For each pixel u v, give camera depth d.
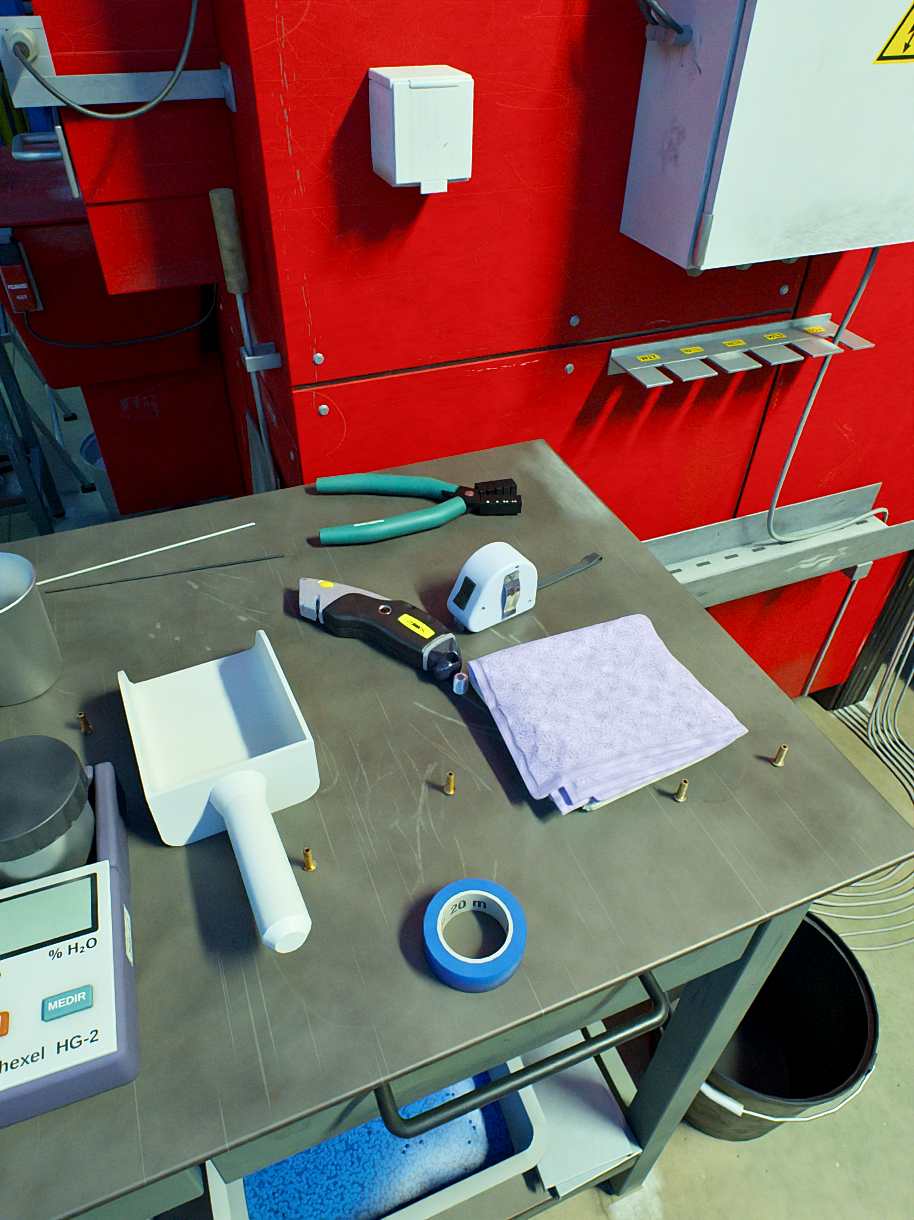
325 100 0.665
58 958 0.408
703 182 0.707
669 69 0.712
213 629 0.649
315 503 0.787
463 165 0.677
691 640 0.649
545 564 0.720
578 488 0.815
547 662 0.580
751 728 0.580
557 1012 0.524
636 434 1.023
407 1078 0.496
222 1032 0.419
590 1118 0.936
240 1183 0.812
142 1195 0.453
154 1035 0.417
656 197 0.769
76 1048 0.376
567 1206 1.060
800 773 0.550
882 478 1.279
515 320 0.857
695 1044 0.733
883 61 0.680
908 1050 1.212
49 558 0.715
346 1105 0.485
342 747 0.561
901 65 0.689
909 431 1.230
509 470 0.839
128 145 0.761
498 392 0.906
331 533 0.723
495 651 0.635
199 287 1.266
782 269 0.949
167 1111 0.391
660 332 0.942
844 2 0.637
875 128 0.718
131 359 1.306
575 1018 0.545
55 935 0.416
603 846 0.505
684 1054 0.760
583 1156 0.907
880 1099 1.161
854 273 0.994
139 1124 0.387
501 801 0.529
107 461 1.475
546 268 0.833
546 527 0.763
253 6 0.608
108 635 0.642
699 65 0.677
